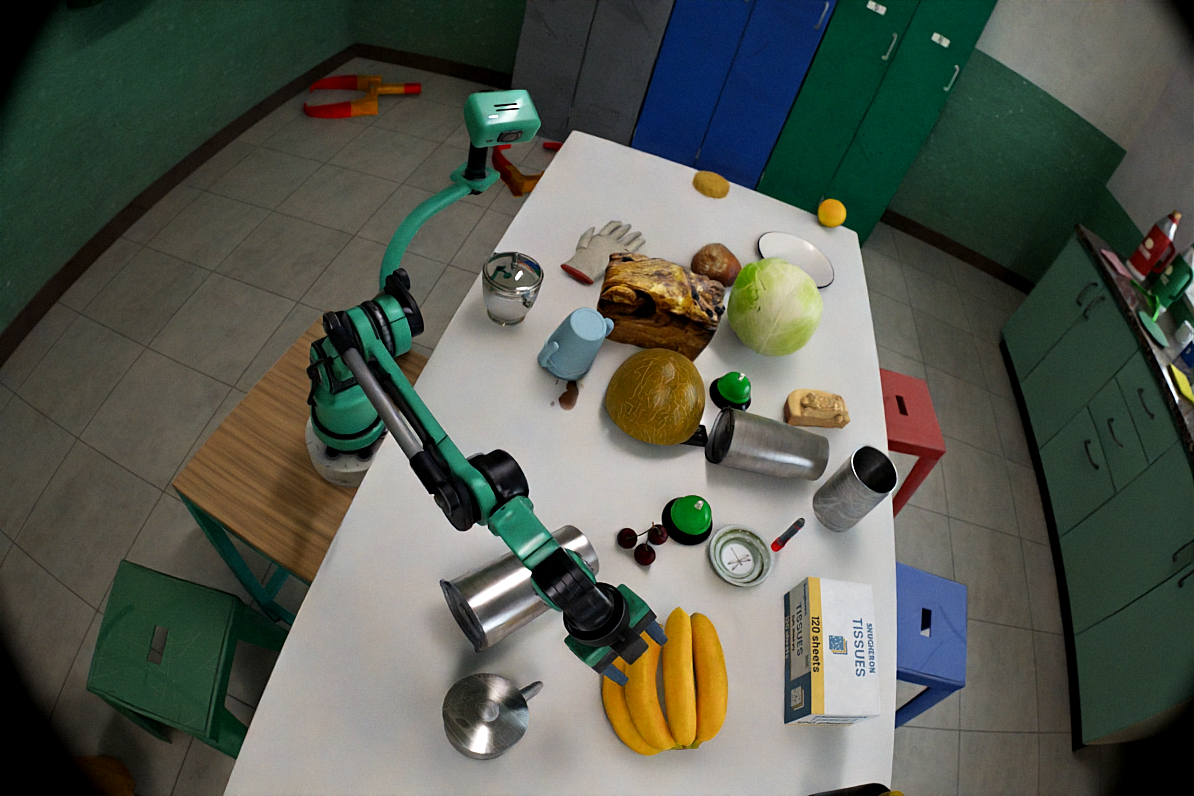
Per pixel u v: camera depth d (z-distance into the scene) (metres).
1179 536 1.289
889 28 2.145
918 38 2.136
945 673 1.088
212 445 0.810
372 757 0.544
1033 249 3.126
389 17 2.986
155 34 1.589
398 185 2.414
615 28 2.439
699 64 2.486
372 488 0.762
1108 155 2.543
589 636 0.491
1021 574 1.863
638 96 2.660
